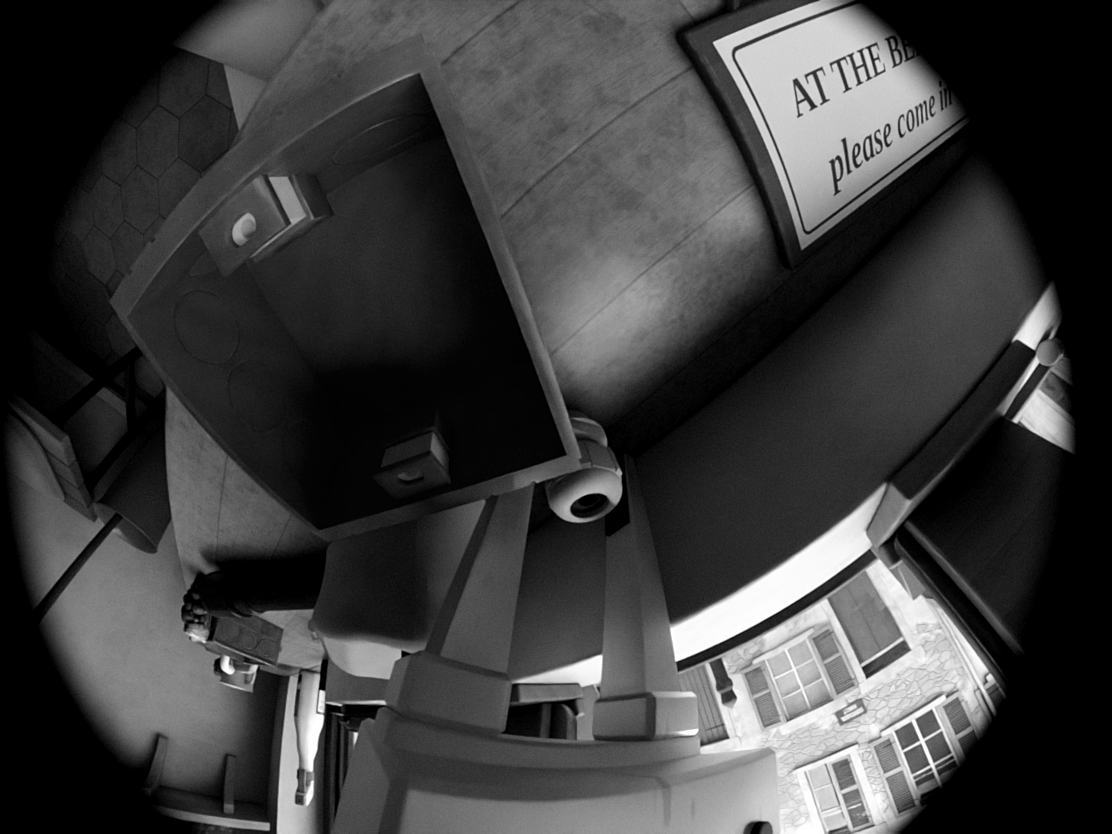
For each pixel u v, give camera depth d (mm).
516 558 69
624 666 69
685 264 91
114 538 401
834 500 74
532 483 87
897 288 75
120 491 372
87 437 411
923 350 62
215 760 305
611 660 74
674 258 90
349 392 101
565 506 99
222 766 307
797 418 96
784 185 68
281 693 528
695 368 119
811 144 57
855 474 72
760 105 51
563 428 65
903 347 69
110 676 225
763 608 125
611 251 87
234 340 60
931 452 51
